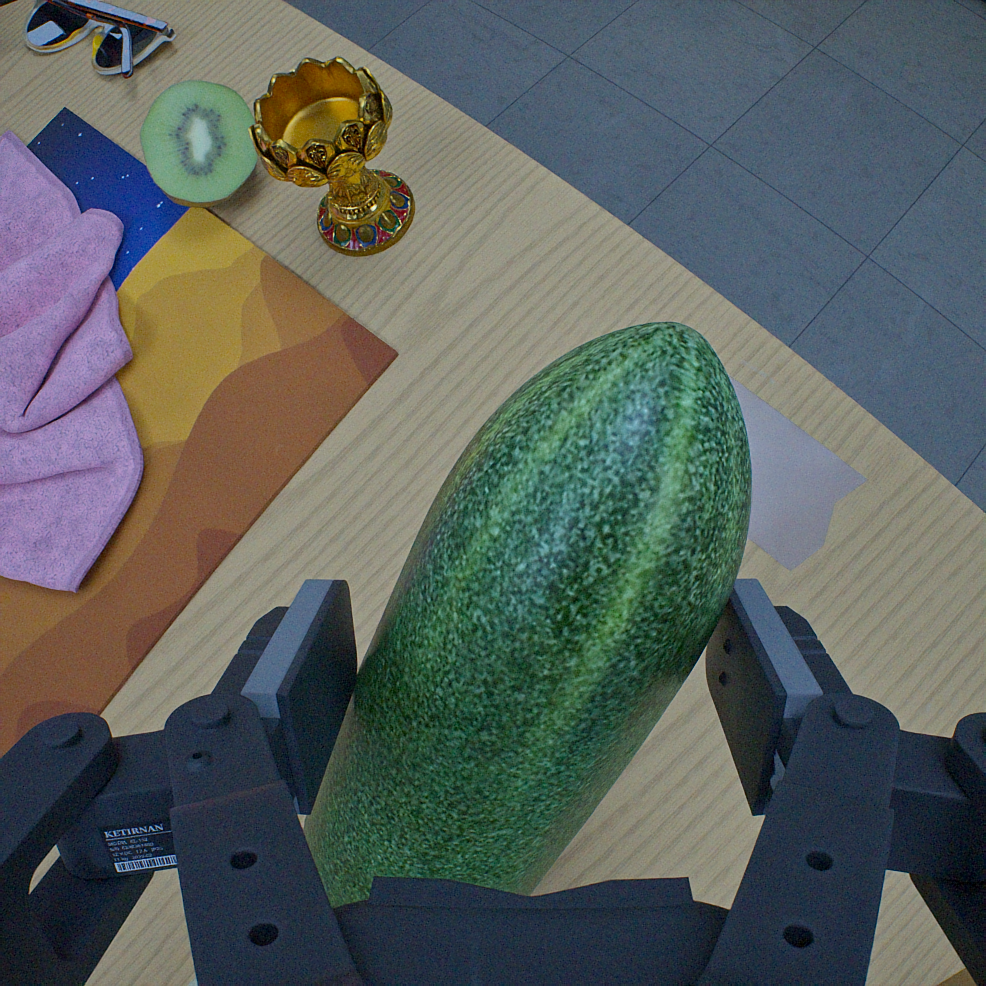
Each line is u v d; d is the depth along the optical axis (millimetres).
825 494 277
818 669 107
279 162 260
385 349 308
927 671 258
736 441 105
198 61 368
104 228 328
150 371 319
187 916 56
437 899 67
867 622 265
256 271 325
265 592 293
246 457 304
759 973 51
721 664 125
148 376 319
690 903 66
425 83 1226
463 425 300
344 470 301
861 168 1099
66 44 384
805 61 1159
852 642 264
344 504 298
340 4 1301
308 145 250
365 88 258
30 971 67
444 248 320
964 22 1151
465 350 308
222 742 86
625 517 96
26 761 80
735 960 53
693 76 1172
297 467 301
